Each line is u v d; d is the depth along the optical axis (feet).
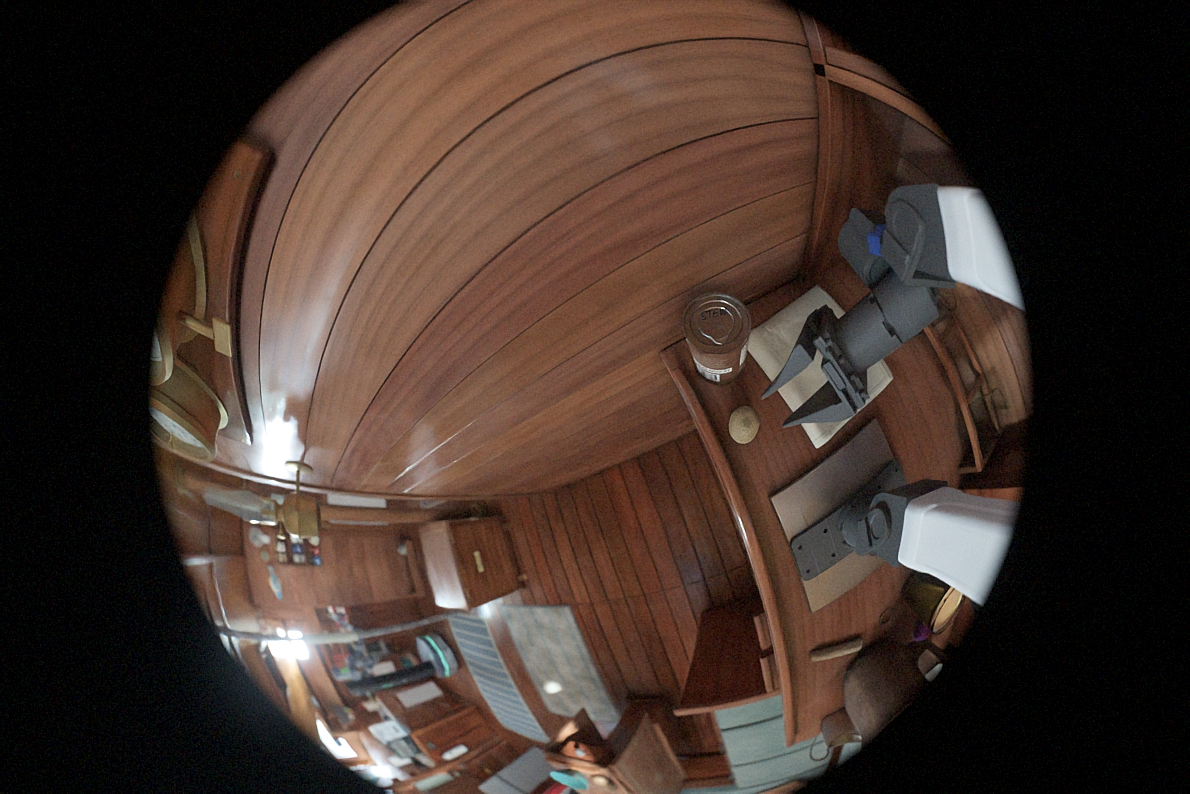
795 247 0.784
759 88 0.186
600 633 3.382
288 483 1.029
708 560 3.083
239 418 0.344
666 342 1.237
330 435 0.888
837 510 0.628
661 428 2.873
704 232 0.672
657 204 0.554
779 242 0.749
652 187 0.502
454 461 1.765
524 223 0.517
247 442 0.451
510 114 0.261
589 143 0.367
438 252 0.492
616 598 3.508
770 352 0.968
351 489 1.632
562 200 0.490
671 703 2.203
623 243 0.657
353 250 0.357
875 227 0.256
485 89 0.189
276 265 0.220
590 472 4.035
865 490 0.576
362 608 4.051
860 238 0.343
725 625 2.169
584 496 4.327
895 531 0.261
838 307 0.822
